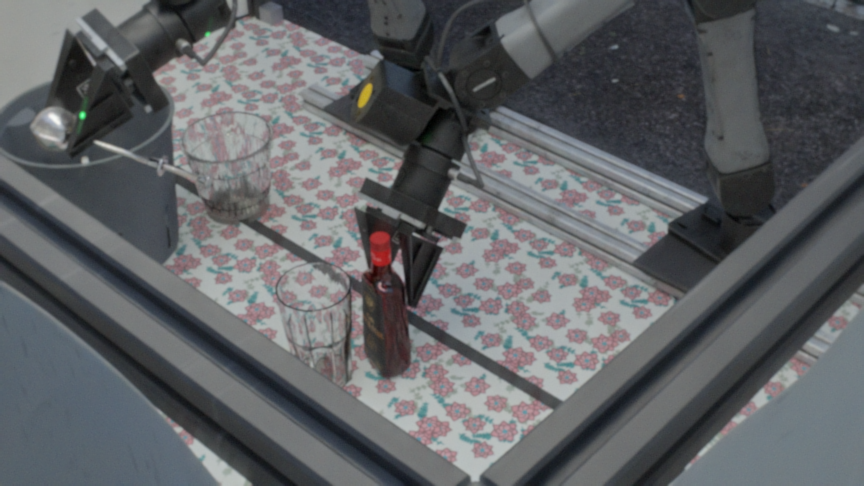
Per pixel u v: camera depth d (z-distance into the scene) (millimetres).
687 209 1499
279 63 1876
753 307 377
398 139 1220
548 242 1495
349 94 1712
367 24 3531
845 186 427
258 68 1866
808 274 388
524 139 1658
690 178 2857
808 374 354
